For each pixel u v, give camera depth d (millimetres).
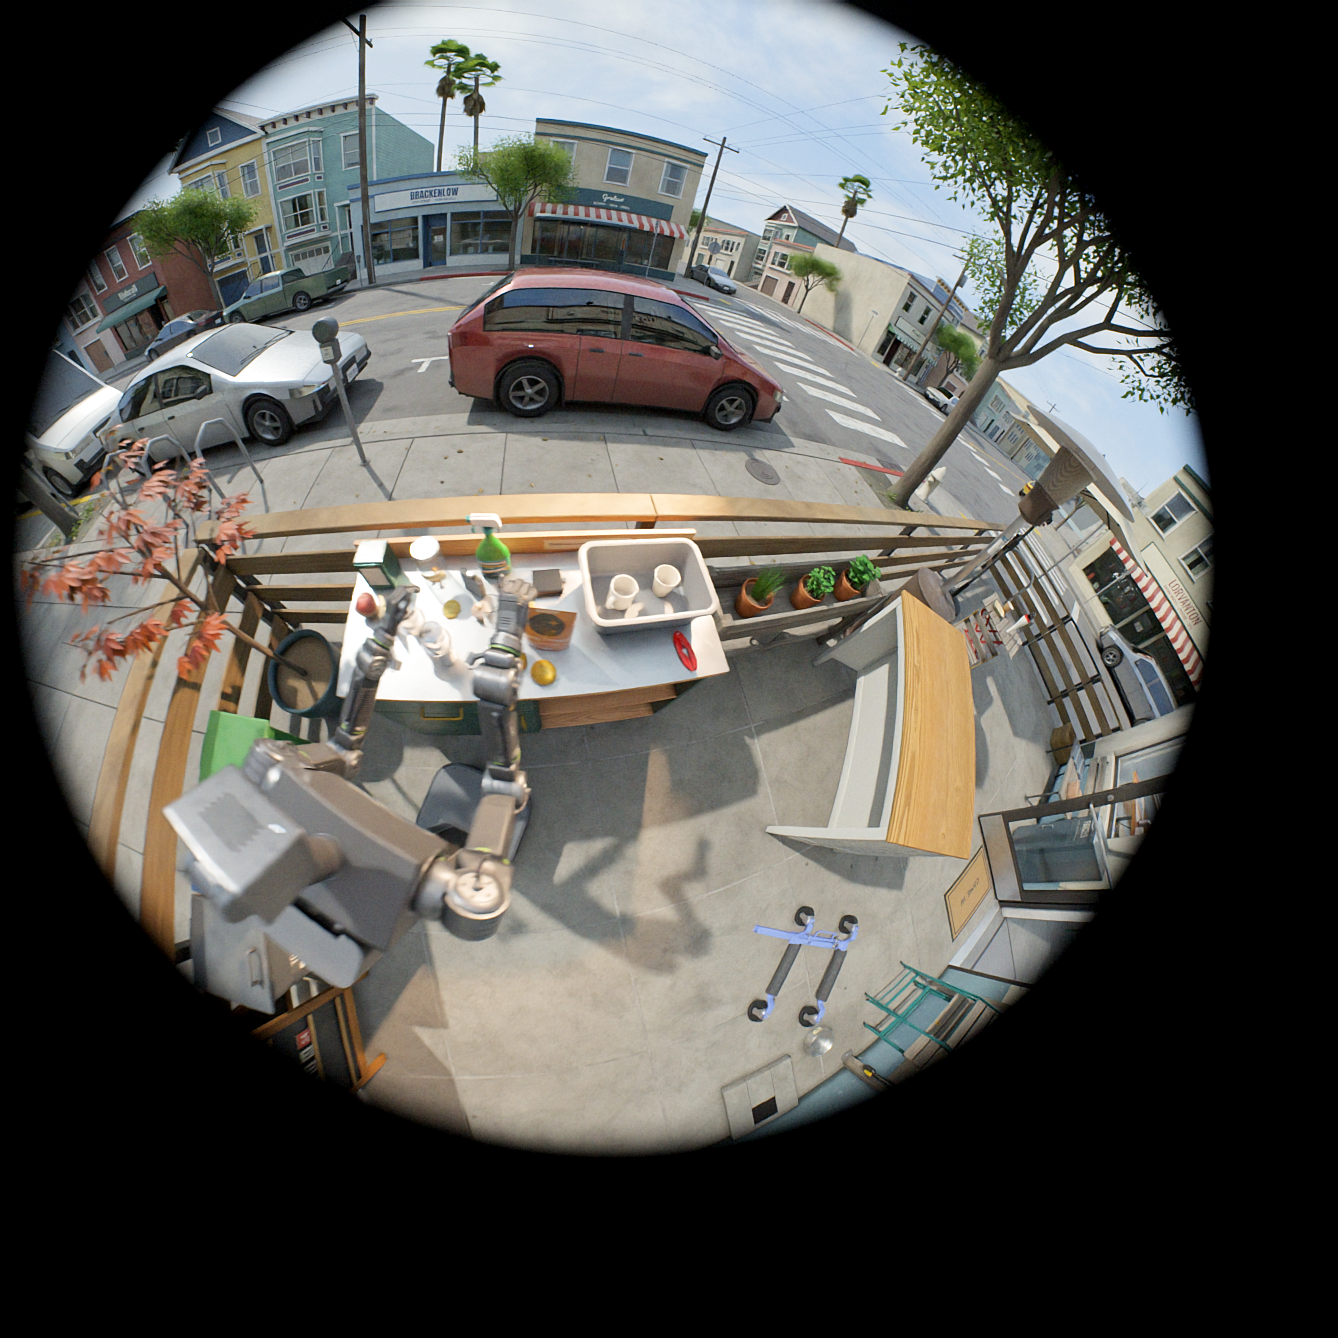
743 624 1356
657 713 1725
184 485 426
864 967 713
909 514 1779
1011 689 2143
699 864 1226
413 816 1142
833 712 1843
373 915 205
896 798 748
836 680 1996
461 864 344
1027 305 1711
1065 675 1876
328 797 298
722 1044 508
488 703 524
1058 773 1382
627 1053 487
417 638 845
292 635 1156
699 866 1219
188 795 100
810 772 1582
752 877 1180
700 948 914
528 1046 470
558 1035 535
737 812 1419
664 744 1624
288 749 360
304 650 1177
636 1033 572
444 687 842
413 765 1300
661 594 1134
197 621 534
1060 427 564
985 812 1288
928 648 1170
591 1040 532
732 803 1450
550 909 999
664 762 1563
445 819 1014
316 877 182
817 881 1141
